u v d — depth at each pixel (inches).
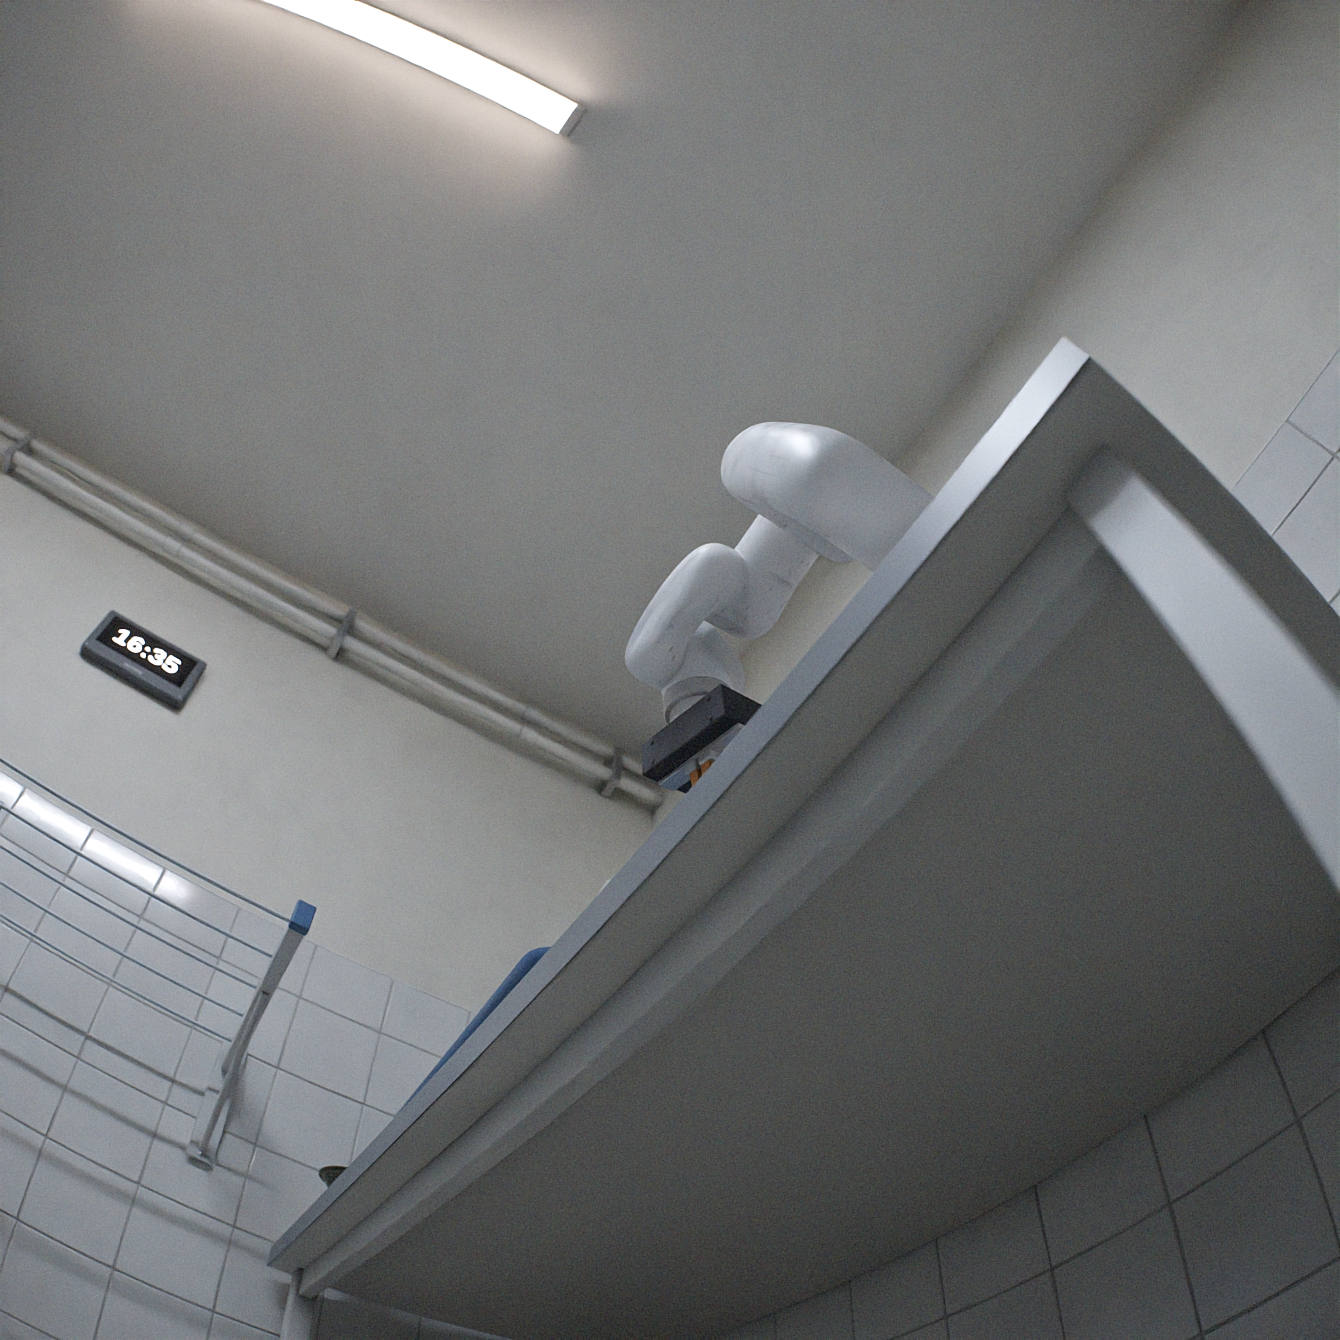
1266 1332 19.98
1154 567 13.53
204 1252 40.38
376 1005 61.16
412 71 64.47
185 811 63.35
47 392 78.56
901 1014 25.42
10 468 74.35
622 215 72.05
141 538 80.71
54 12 56.41
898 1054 26.59
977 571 17.81
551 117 65.09
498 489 85.73
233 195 69.51
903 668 19.04
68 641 66.77
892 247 72.94
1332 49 43.24
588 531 88.02
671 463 84.28
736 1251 35.55
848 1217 33.59
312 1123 51.36
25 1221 34.60
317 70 63.75
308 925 41.85
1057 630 16.49
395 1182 32.47
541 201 71.31
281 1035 54.87
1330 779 8.91
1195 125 58.45
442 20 62.02
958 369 78.67
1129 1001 25.63
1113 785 20.77
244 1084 50.55
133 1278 36.42
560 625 93.54
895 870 22.17
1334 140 41.73
